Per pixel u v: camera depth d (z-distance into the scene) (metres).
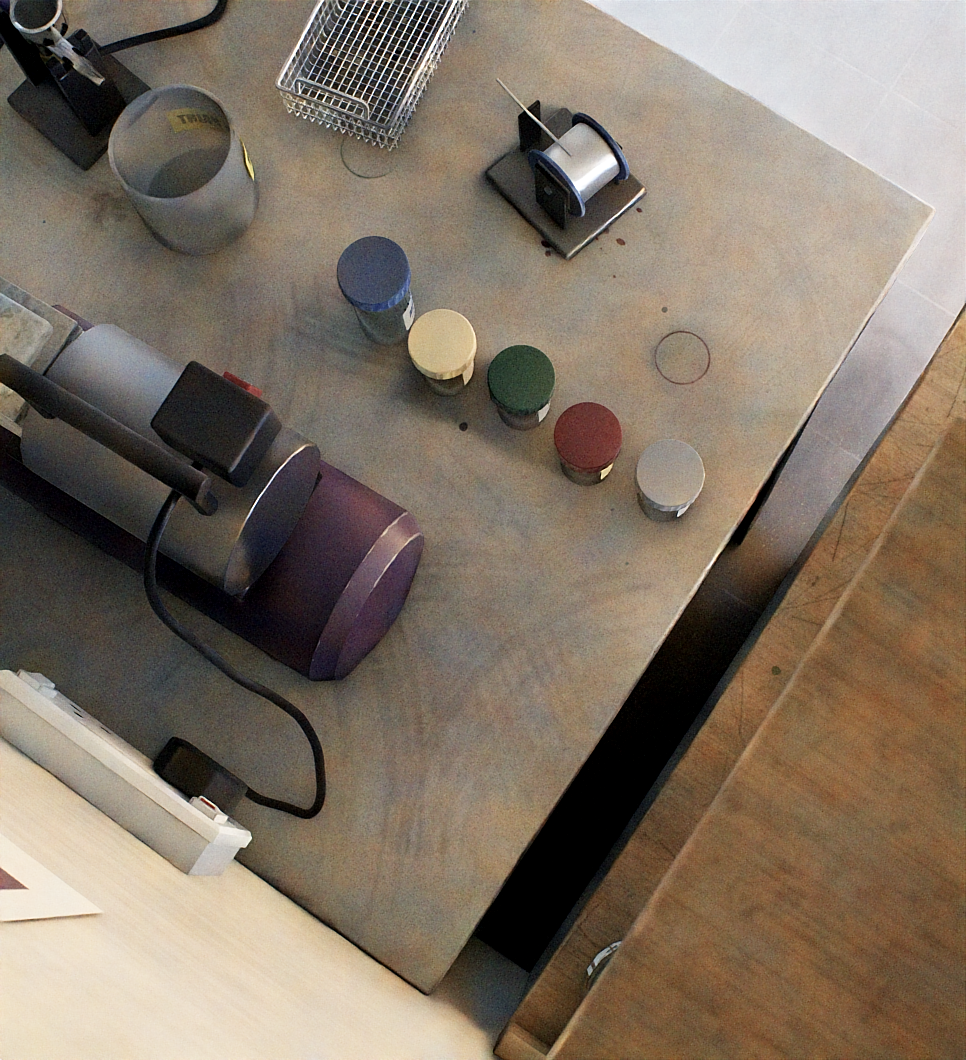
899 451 1.035
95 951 0.506
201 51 1.116
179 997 0.525
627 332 1.059
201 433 0.777
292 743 1.012
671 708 1.865
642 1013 0.355
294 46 1.068
